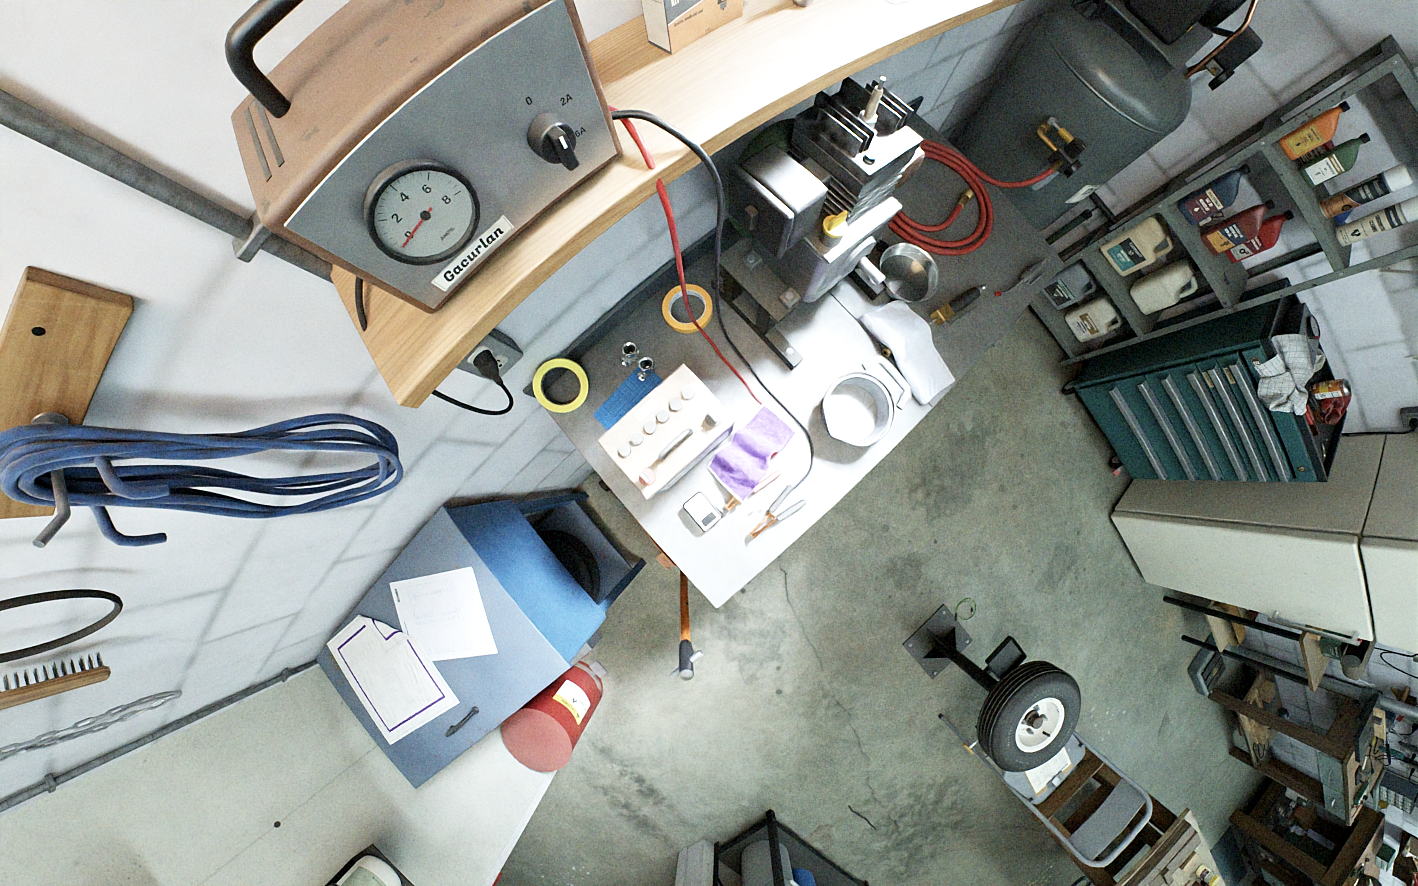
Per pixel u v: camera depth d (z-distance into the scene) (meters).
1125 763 1.485
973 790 1.493
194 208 0.119
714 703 1.528
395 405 0.435
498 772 1.036
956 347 0.714
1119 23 0.415
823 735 1.519
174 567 0.256
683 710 1.526
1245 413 0.779
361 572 0.663
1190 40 0.375
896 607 1.550
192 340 0.174
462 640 0.689
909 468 1.581
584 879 1.466
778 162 0.349
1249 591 0.921
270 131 0.101
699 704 1.528
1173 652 1.521
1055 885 1.437
